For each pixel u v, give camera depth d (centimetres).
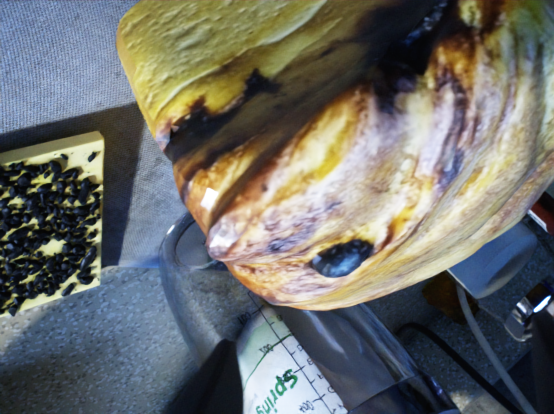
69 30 26.5
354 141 19.2
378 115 19.3
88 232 32.9
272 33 23.9
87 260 34.0
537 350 12.3
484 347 52.7
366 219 20.9
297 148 19.5
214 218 20.6
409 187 20.7
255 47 23.7
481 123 19.8
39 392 41.3
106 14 27.0
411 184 20.6
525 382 64.6
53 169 28.7
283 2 24.6
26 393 40.6
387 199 20.8
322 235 20.7
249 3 25.0
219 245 20.4
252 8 24.8
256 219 19.8
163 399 50.2
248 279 23.0
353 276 22.6
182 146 22.3
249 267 22.4
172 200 36.4
